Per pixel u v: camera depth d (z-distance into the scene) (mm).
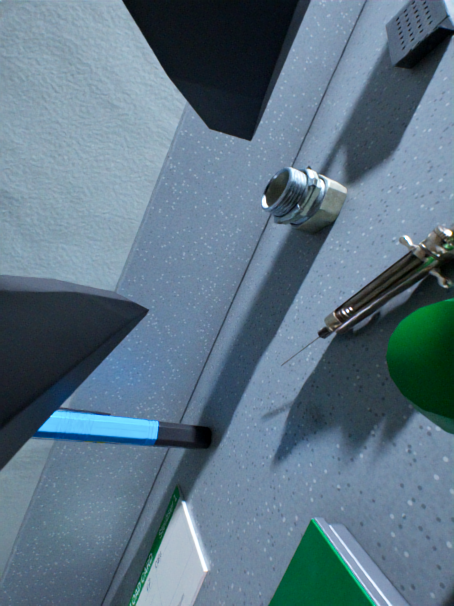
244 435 221
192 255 280
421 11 188
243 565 184
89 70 243
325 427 164
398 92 200
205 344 304
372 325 159
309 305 205
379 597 108
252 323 259
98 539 321
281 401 199
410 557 115
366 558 124
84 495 305
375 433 140
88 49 240
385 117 203
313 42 266
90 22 236
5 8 220
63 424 219
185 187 264
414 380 58
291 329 213
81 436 221
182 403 313
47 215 257
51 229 260
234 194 277
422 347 59
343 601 113
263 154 277
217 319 302
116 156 262
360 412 150
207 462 251
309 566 129
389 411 138
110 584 340
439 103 170
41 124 242
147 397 300
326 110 270
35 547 303
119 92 252
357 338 164
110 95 250
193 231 275
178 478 285
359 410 150
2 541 313
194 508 247
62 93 241
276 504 177
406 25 196
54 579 317
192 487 259
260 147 274
